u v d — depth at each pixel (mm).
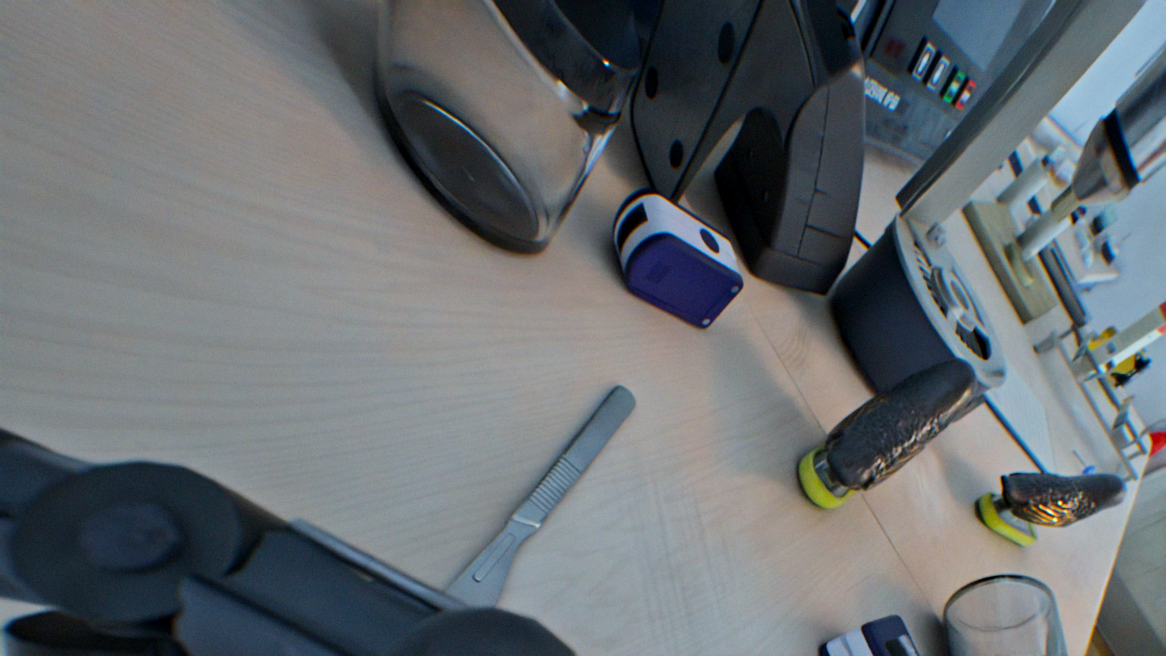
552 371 262
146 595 57
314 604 58
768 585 307
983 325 517
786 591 315
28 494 63
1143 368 1279
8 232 169
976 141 430
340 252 218
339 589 60
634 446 279
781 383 391
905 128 675
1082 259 2475
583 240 309
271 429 181
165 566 58
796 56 324
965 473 554
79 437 157
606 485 258
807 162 372
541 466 239
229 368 181
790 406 388
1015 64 412
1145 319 1091
